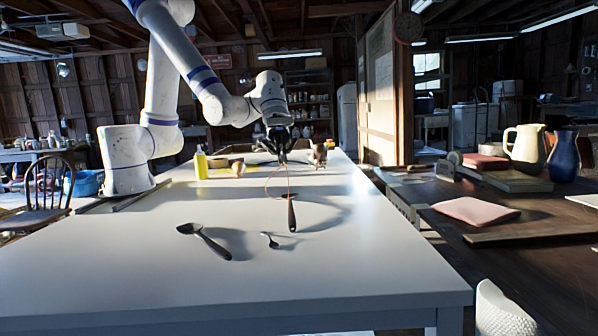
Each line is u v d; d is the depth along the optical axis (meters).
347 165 1.537
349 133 5.431
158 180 1.508
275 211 0.914
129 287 0.554
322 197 1.021
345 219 0.808
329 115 6.071
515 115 5.532
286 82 5.927
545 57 5.297
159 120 1.255
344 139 5.457
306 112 5.738
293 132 5.815
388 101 2.911
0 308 0.518
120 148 1.136
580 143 1.228
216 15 5.300
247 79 5.905
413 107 2.673
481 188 1.085
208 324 0.504
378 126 3.355
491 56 5.949
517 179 1.065
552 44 5.134
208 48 5.933
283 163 0.939
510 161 1.399
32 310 0.505
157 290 0.537
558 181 1.088
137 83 6.064
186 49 0.963
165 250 0.699
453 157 1.179
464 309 1.463
